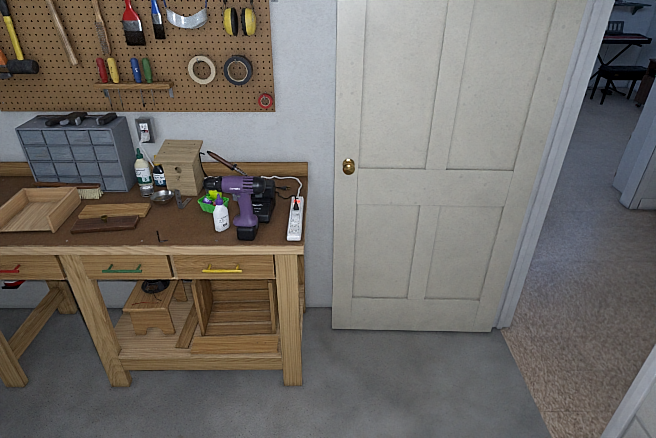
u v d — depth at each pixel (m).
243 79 1.768
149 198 1.877
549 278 2.802
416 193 1.933
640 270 2.881
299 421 1.927
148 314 1.992
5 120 1.932
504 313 2.354
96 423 1.911
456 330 2.383
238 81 1.772
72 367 2.169
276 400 2.017
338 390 2.066
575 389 2.080
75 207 1.794
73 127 1.775
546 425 1.918
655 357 1.193
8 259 1.643
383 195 1.942
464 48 1.604
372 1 1.540
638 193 3.497
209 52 1.767
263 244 1.583
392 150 1.841
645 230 3.307
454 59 1.626
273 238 1.618
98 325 1.854
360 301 2.285
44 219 1.699
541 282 2.767
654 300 2.628
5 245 1.567
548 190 1.964
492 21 1.566
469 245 2.094
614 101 6.314
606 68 6.035
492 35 1.591
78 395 2.031
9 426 1.895
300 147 2.019
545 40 1.596
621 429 1.330
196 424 1.910
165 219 1.729
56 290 2.358
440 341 2.335
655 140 3.289
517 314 2.516
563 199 3.725
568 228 3.324
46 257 1.641
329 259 2.371
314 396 2.037
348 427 1.904
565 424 1.923
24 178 2.036
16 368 2.011
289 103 1.908
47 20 1.696
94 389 2.060
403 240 2.087
